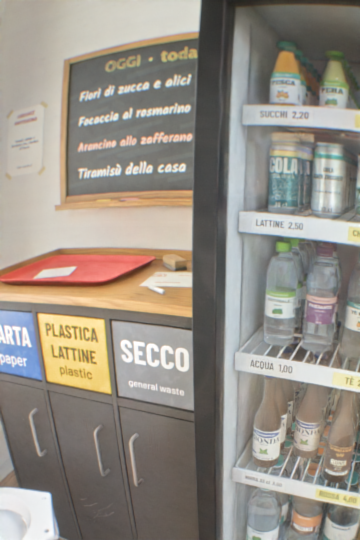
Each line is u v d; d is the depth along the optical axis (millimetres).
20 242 1626
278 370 885
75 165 1385
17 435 1460
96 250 1505
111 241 1508
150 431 1239
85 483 1448
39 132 1353
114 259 1419
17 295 1135
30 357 1263
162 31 1052
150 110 1214
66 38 1118
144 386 1173
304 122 638
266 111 646
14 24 1099
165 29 1046
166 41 1057
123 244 1500
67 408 1306
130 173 1349
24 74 1230
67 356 1212
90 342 1162
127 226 1461
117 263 1395
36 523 1269
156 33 1060
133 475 1347
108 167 1358
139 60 1121
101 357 1174
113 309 1085
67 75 1190
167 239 1444
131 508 1424
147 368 1143
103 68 1161
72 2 1021
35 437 1370
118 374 1183
